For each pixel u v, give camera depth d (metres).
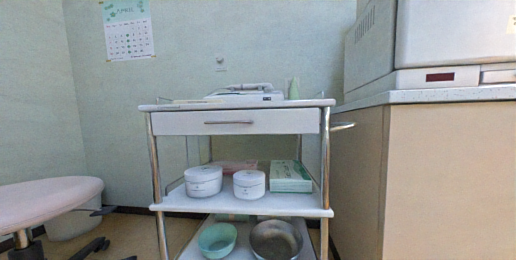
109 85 0.862
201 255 0.472
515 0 0.262
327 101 0.296
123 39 0.816
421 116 0.271
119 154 0.902
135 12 0.790
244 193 0.371
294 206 0.344
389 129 0.282
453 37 0.280
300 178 0.413
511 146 0.256
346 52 0.540
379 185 0.312
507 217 0.268
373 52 0.384
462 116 0.262
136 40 0.806
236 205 0.353
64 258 0.621
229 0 0.716
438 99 0.255
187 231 0.765
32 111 0.744
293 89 0.488
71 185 0.442
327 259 0.339
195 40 0.761
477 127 0.261
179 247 0.665
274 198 0.382
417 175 0.282
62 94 0.848
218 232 0.542
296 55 0.699
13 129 0.691
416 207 0.288
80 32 0.853
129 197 0.925
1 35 0.665
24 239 0.409
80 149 0.919
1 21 0.666
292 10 0.681
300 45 0.692
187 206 0.354
